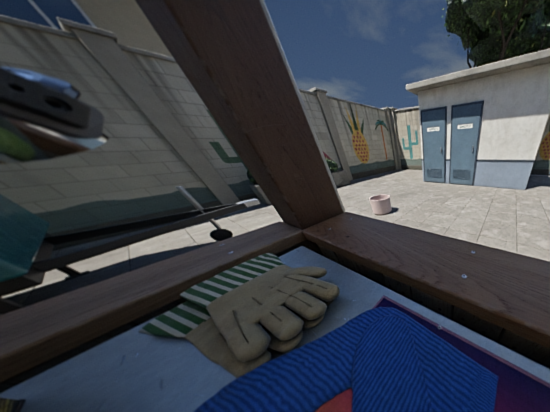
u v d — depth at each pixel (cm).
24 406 15.3
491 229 226.2
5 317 21.9
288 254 36.0
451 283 24.6
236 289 23.4
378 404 14.2
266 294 22.3
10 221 118.6
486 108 355.9
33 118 7.3
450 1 506.1
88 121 8.4
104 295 24.8
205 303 21.7
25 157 8.2
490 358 17.3
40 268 109.3
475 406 13.9
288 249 42.1
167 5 21.9
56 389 16.3
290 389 15.4
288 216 43.6
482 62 681.7
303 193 41.6
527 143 352.6
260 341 16.9
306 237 43.0
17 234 112.0
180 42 24.9
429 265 28.5
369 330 19.7
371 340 18.7
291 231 42.2
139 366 17.8
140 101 240.7
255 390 15.3
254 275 26.3
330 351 18.1
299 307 20.7
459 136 408.8
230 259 32.1
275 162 35.3
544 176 546.2
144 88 241.3
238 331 17.9
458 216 270.7
